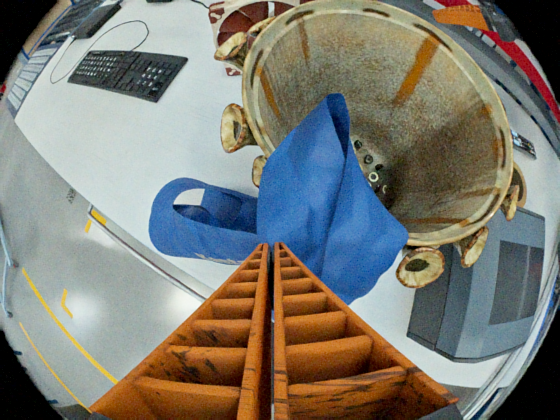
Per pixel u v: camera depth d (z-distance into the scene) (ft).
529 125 1.370
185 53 1.623
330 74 0.940
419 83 0.833
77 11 2.390
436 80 0.757
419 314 1.056
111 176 1.435
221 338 0.169
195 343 0.169
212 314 0.201
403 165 1.123
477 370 1.017
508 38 0.470
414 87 0.866
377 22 0.694
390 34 0.725
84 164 1.475
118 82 1.564
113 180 1.427
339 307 0.178
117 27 1.849
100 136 1.514
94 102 1.601
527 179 1.270
